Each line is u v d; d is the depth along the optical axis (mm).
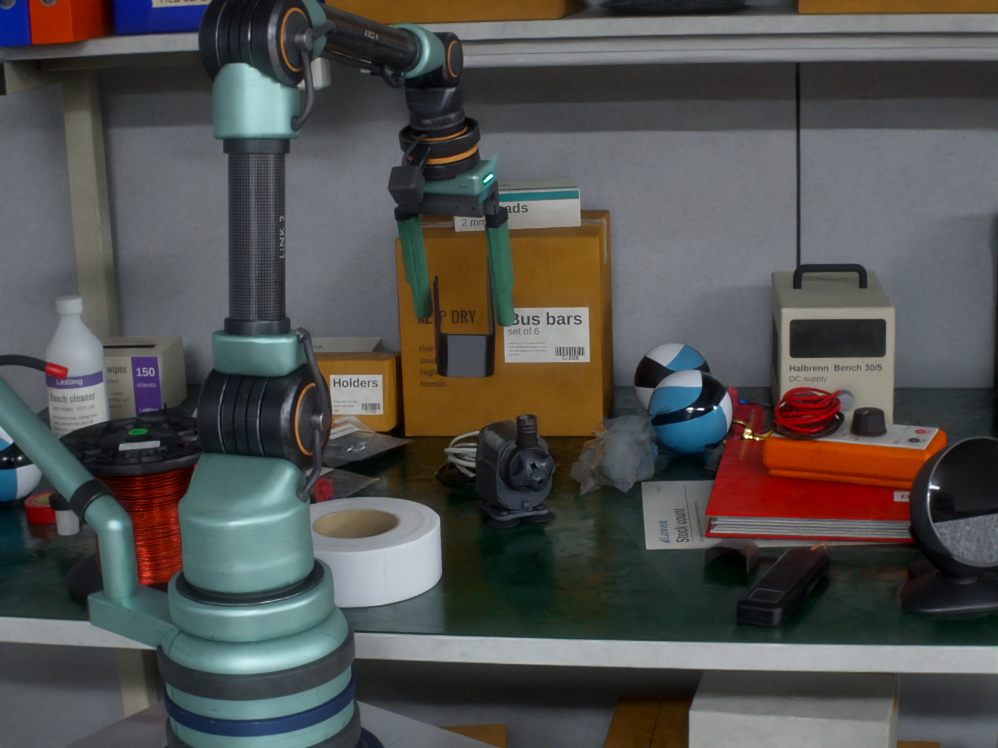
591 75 2172
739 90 2147
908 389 2169
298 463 1162
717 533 1666
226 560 1128
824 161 2152
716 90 2151
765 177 2169
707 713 1833
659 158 2185
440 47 1388
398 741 1343
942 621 1439
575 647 1443
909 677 2309
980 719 2308
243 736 1134
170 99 2270
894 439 1720
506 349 2001
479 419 2030
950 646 1392
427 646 1465
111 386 2152
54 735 2555
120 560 1209
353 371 2013
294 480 1152
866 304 1903
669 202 2198
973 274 2157
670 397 1887
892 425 1769
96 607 1218
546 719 2413
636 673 2372
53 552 1692
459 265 1985
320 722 1153
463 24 1858
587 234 1970
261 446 1155
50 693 2537
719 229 2196
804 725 1806
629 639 1437
